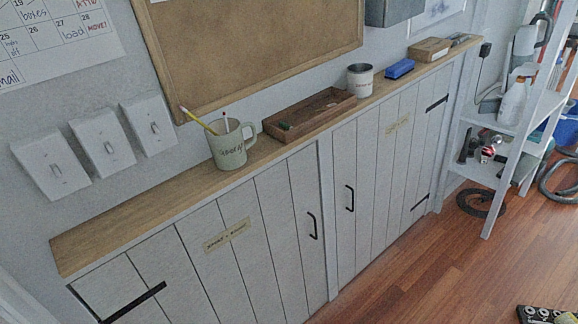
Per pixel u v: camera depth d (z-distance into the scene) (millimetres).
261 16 733
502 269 1661
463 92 1522
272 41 778
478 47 1412
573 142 2334
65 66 546
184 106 704
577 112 2364
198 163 799
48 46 522
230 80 749
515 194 2050
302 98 933
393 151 1416
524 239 1785
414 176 1667
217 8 663
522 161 1703
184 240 876
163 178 755
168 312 948
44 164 559
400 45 1127
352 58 999
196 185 729
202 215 880
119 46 585
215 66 712
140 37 605
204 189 715
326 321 1552
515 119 1442
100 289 774
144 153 670
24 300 610
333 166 1178
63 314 735
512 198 2026
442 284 1634
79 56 553
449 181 2027
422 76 1305
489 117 1547
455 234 1862
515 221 1887
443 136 1683
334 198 1272
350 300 1621
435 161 1752
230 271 1050
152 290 874
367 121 1196
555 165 2162
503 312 1494
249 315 1224
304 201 1150
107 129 601
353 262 1622
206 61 694
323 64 931
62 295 715
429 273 1689
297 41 825
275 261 1188
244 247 1045
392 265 1750
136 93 641
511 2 1547
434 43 1129
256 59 770
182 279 930
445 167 1791
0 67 496
